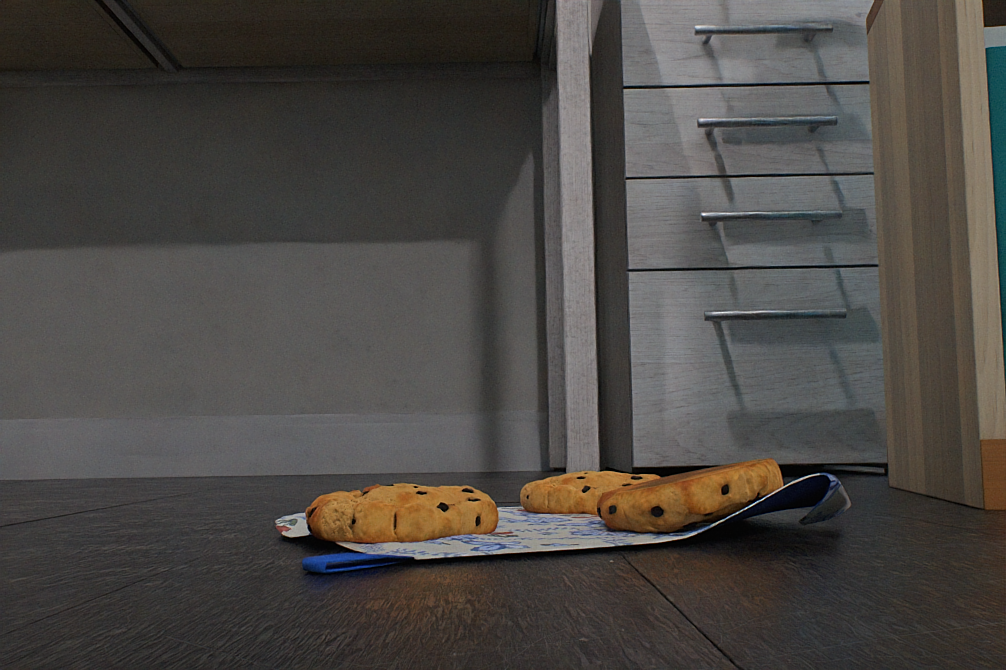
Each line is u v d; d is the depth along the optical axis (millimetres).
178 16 1632
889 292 1064
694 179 1458
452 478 1563
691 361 1436
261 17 1642
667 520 564
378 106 1931
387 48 1780
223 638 311
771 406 1430
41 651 296
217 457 1866
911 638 292
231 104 1933
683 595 378
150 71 1869
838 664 261
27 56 1788
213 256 1909
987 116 781
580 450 1308
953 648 278
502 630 316
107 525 764
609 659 272
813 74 1470
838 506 627
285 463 1865
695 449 1426
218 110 1932
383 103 1931
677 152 1461
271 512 874
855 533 599
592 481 738
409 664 270
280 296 1901
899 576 418
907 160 965
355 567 467
